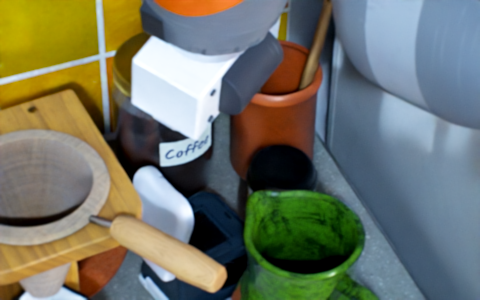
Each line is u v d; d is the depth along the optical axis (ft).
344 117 4.877
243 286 3.840
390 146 4.563
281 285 3.643
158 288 4.174
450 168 4.180
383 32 2.244
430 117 4.216
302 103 4.348
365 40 2.289
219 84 3.139
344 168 5.011
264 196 3.809
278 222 3.854
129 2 4.383
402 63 2.246
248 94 3.162
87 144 3.251
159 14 2.915
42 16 4.281
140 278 4.246
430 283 4.557
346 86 4.783
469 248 4.206
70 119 3.343
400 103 4.396
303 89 4.322
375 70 2.326
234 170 4.628
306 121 4.424
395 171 4.580
